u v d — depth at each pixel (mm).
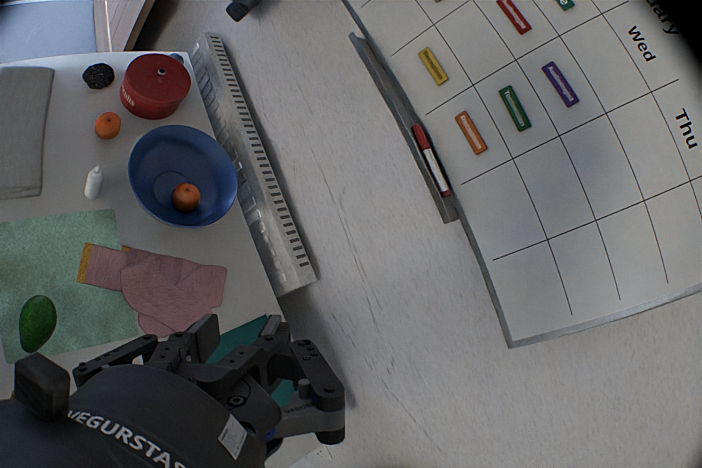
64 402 62
